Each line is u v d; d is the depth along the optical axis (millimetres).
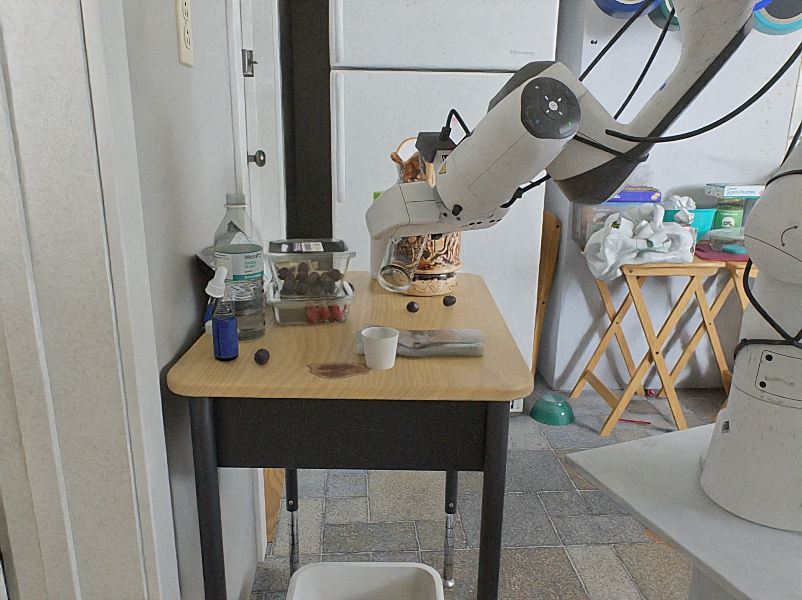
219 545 833
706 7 623
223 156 1211
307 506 1828
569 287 2524
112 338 651
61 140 595
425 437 811
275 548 1647
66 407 668
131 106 657
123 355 663
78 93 585
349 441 814
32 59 574
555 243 2534
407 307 1038
